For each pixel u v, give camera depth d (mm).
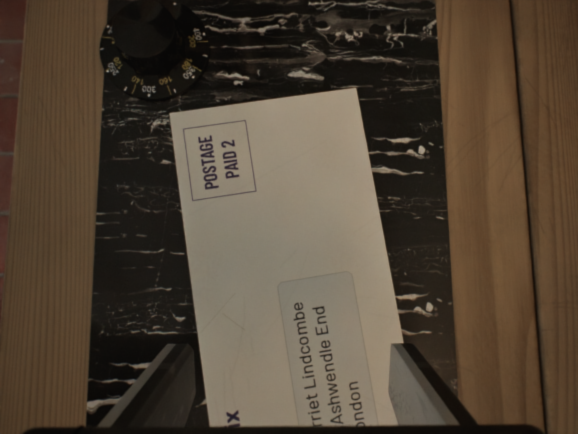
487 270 215
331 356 203
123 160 213
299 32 227
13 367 198
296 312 205
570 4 238
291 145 216
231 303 204
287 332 204
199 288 204
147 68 208
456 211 219
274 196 212
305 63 225
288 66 224
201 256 206
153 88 214
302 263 208
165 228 210
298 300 206
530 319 213
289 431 65
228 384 199
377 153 220
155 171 213
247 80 222
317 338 204
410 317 210
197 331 202
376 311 207
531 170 224
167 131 216
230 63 223
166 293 206
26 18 222
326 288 207
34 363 199
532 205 221
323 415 199
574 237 220
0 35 993
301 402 200
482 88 228
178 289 206
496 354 210
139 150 214
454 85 228
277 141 216
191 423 198
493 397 207
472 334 211
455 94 227
